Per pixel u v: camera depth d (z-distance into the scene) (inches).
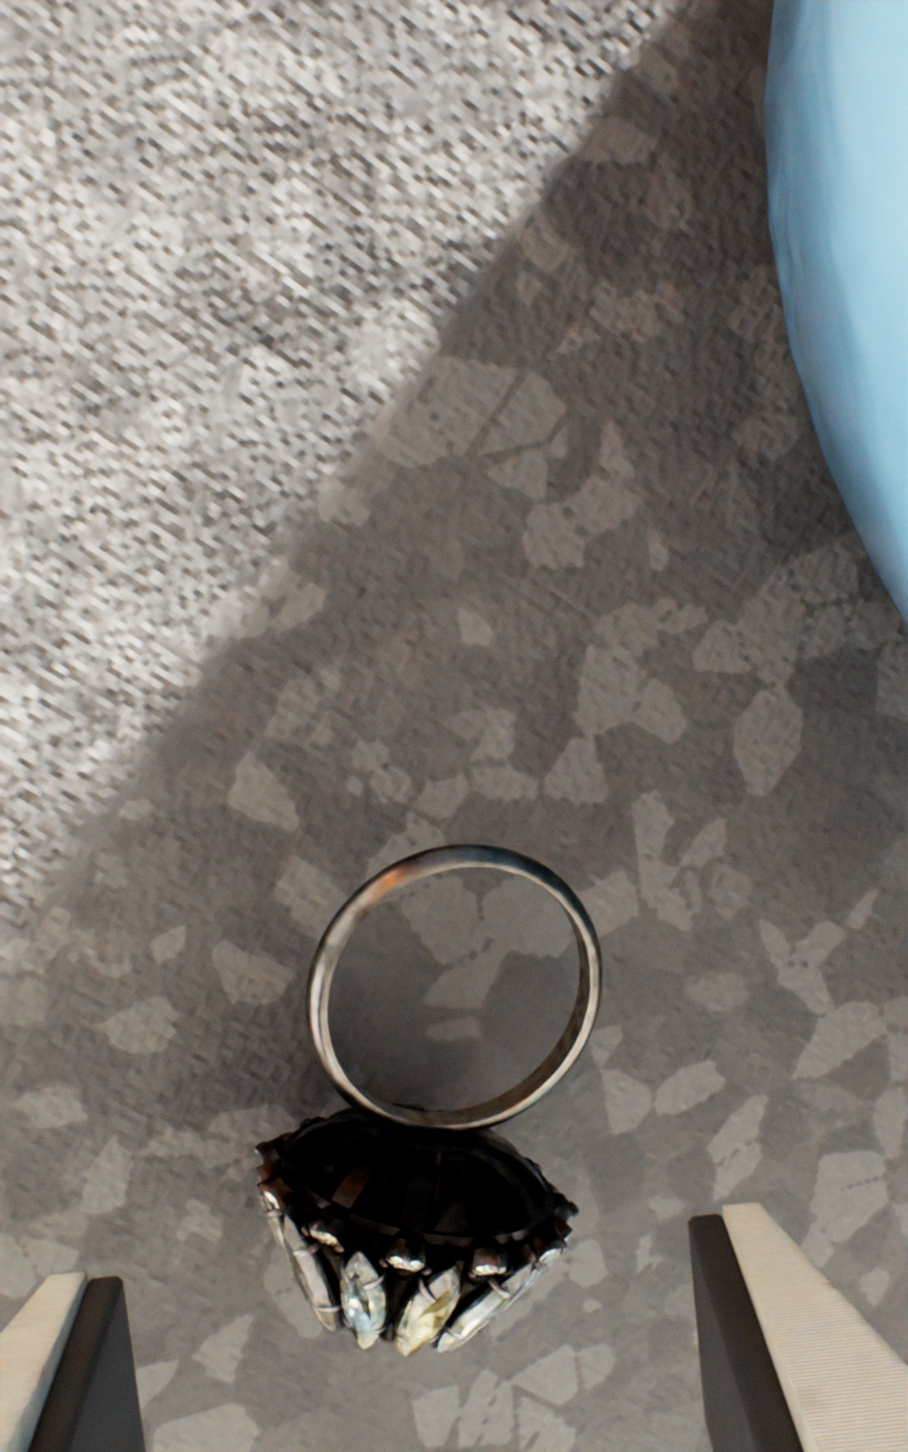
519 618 5.76
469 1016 6.03
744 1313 4.36
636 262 5.60
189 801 5.63
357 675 5.67
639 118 5.50
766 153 5.38
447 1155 5.49
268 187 5.28
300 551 5.54
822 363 4.87
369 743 5.73
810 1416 3.76
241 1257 6.02
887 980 6.41
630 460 5.74
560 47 5.40
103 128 5.13
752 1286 4.40
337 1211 5.34
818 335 4.84
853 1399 3.81
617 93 5.47
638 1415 6.55
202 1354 6.06
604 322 5.62
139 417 5.33
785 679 6.04
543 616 5.78
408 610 5.67
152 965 5.72
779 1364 4.07
